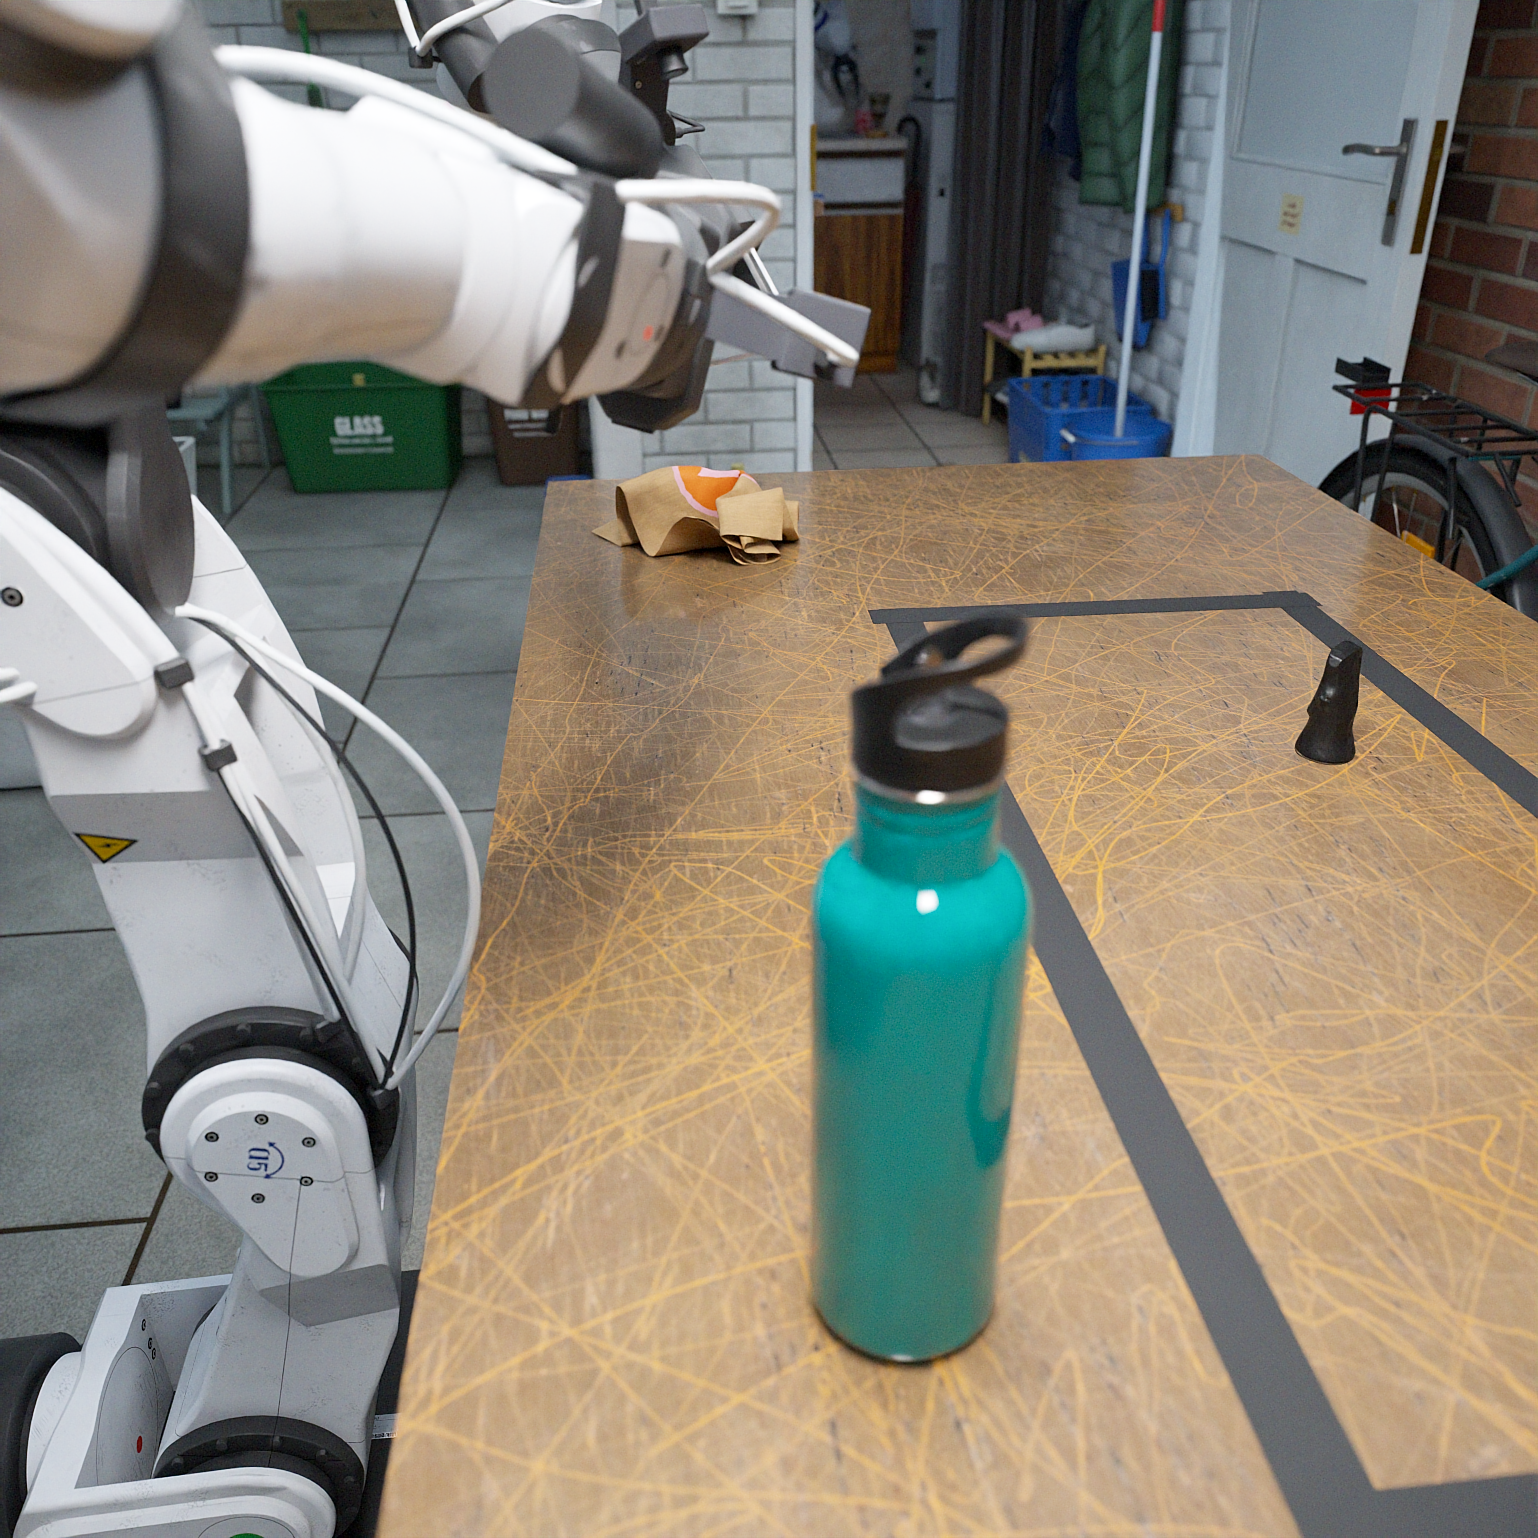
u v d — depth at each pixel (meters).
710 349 0.671
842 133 5.414
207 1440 0.891
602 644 1.108
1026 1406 0.477
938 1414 0.475
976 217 4.554
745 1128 0.603
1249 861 0.799
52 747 0.636
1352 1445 0.462
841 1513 0.443
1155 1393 0.481
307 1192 0.759
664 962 0.715
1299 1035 0.657
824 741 0.946
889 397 5.193
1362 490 2.028
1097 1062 0.640
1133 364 4.034
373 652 2.988
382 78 3.929
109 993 1.895
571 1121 0.608
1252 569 1.254
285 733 0.776
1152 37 3.262
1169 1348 0.498
